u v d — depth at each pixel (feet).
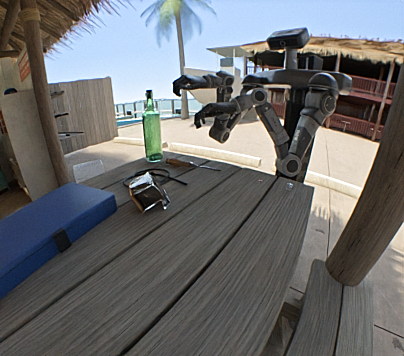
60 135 8.128
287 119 2.862
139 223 1.443
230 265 1.066
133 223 1.447
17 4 3.634
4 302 0.841
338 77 1.582
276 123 2.005
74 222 1.241
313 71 1.785
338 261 1.879
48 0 4.099
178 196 1.766
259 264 1.054
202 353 0.679
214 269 1.051
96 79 12.787
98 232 1.371
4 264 0.877
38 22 3.789
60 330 0.750
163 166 2.474
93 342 0.717
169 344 0.719
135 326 0.790
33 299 0.880
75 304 0.876
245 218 1.477
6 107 4.863
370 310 1.489
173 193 1.820
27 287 0.945
